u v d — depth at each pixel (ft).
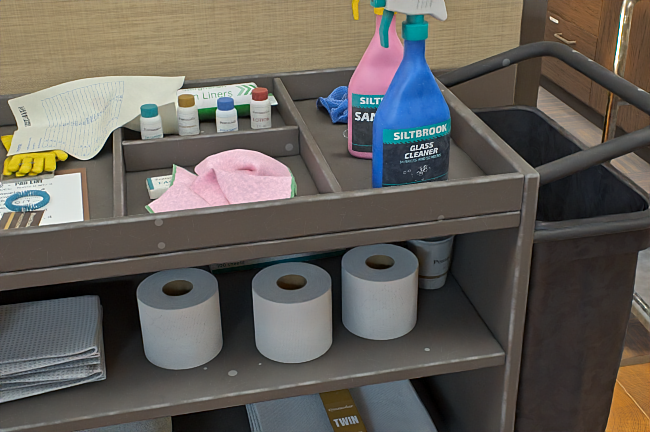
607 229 3.835
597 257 3.983
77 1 4.586
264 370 3.893
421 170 3.706
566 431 4.441
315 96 4.904
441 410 5.097
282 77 4.812
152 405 3.695
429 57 5.157
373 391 4.822
